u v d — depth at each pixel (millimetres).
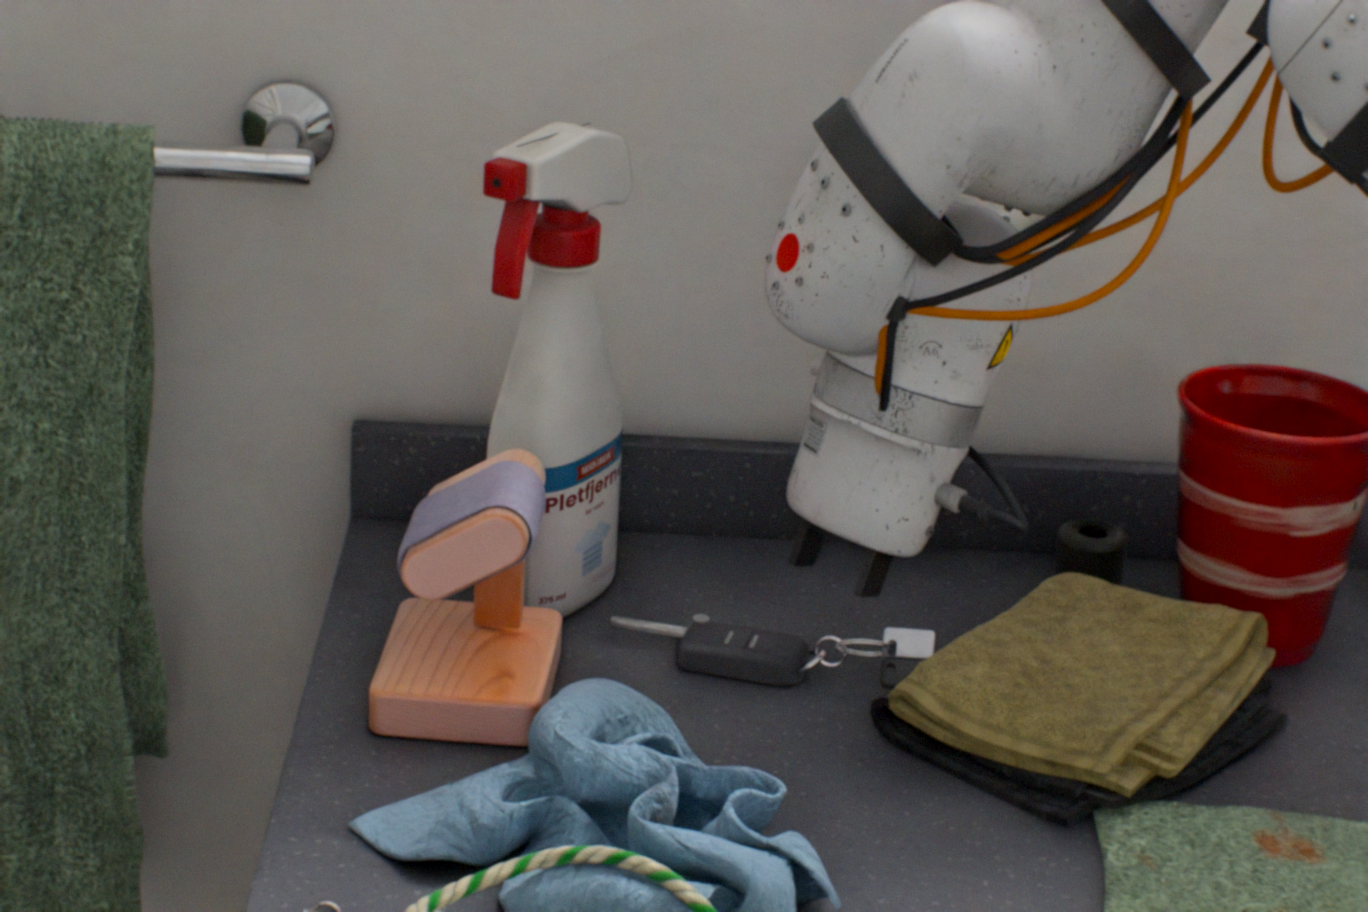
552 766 1235
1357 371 1503
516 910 1149
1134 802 1267
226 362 1499
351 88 1443
